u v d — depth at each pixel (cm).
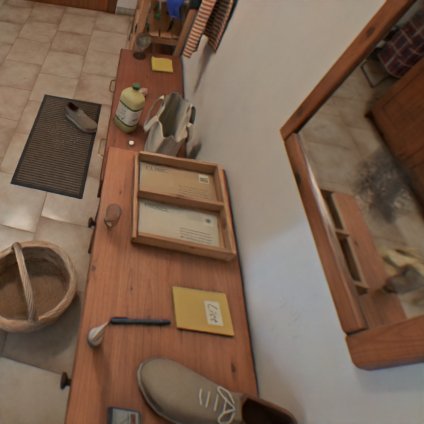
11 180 197.3
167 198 96.2
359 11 63.8
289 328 65.9
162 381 64.7
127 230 92.6
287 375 63.9
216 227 92.9
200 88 159.4
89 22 322.5
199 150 142.9
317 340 58.3
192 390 62.7
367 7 61.9
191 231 91.9
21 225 178.6
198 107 156.6
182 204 96.9
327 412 53.4
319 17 76.1
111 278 83.8
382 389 45.4
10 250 149.7
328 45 71.0
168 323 76.6
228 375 70.9
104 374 70.4
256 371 73.7
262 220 83.2
